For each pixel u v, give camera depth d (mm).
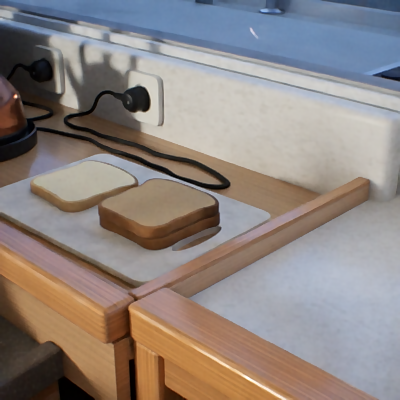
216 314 577
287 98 889
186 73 999
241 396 518
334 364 561
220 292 656
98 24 1192
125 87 1085
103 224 782
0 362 662
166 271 702
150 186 827
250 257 703
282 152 919
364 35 1830
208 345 538
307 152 891
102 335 588
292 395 487
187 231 763
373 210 818
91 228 785
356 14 1980
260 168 955
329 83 886
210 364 532
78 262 734
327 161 873
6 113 988
